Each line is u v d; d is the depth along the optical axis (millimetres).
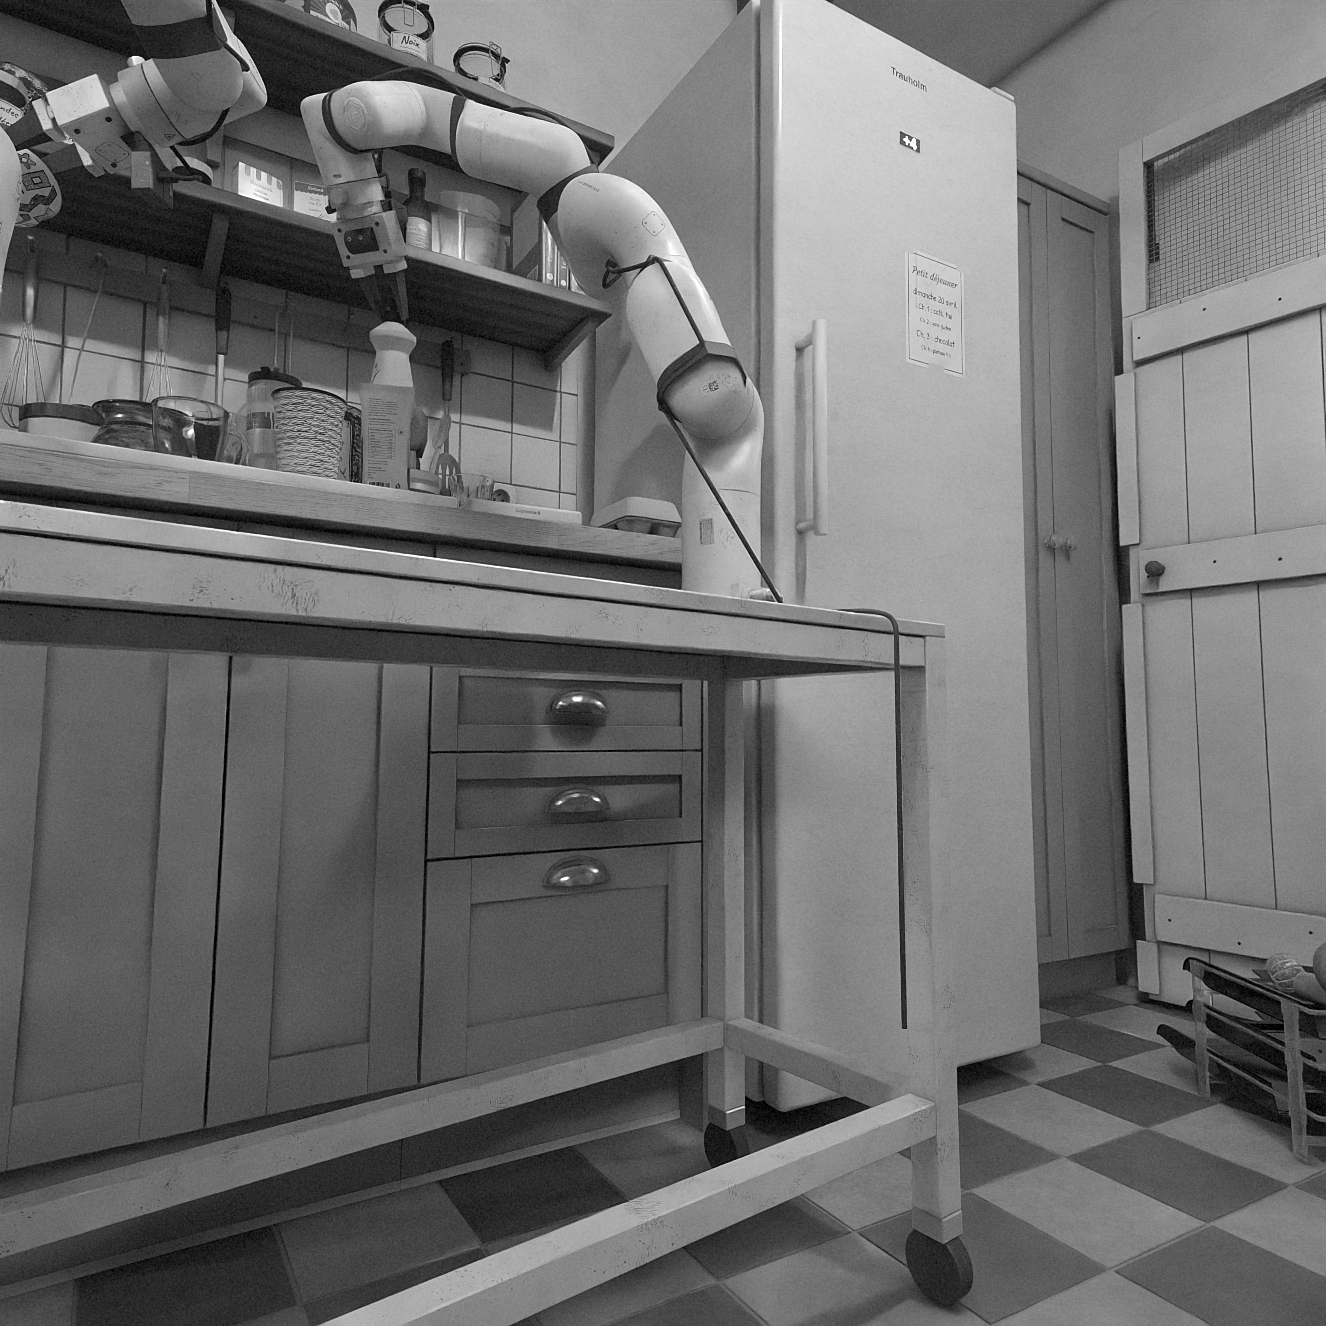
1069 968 2148
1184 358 2106
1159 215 2282
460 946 1221
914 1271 1009
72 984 1008
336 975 1146
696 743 1437
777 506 1446
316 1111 1177
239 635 904
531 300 1751
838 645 942
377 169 1692
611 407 1953
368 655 982
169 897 1052
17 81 1385
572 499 2006
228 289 1624
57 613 814
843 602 1498
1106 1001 2106
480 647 1064
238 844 1092
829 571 1487
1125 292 2217
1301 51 2036
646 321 1031
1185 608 2070
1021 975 1655
